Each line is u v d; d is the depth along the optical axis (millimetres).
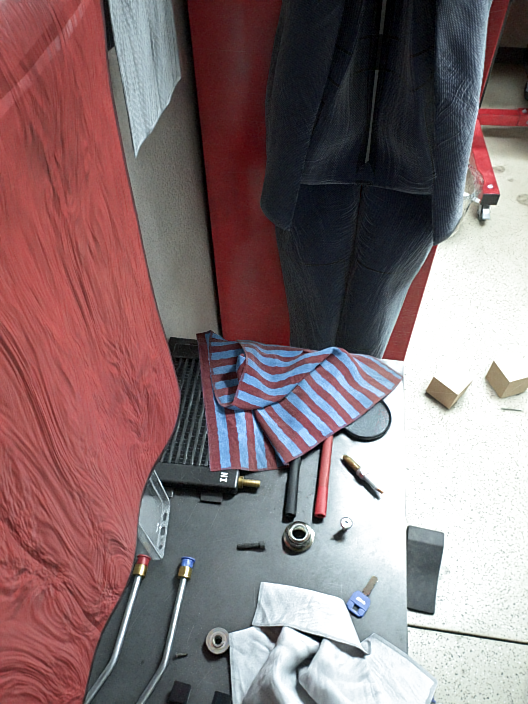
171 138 863
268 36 848
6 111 268
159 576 710
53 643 399
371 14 727
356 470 788
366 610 677
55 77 304
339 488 782
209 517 758
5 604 326
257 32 846
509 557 1607
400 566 713
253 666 638
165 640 662
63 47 308
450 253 2443
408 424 1895
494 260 2410
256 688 605
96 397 432
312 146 804
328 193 940
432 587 1528
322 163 843
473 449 1830
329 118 760
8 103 269
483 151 2668
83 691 467
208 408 847
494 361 1936
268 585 694
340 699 591
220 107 947
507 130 3082
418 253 992
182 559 711
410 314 1256
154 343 544
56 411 351
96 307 415
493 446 1836
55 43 300
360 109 800
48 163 319
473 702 1383
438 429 1880
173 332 993
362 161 865
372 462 807
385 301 1082
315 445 809
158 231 848
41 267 328
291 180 859
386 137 815
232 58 881
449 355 2082
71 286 375
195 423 837
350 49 689
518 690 1398
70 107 326
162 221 862
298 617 653
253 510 763
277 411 862
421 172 811
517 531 1655
